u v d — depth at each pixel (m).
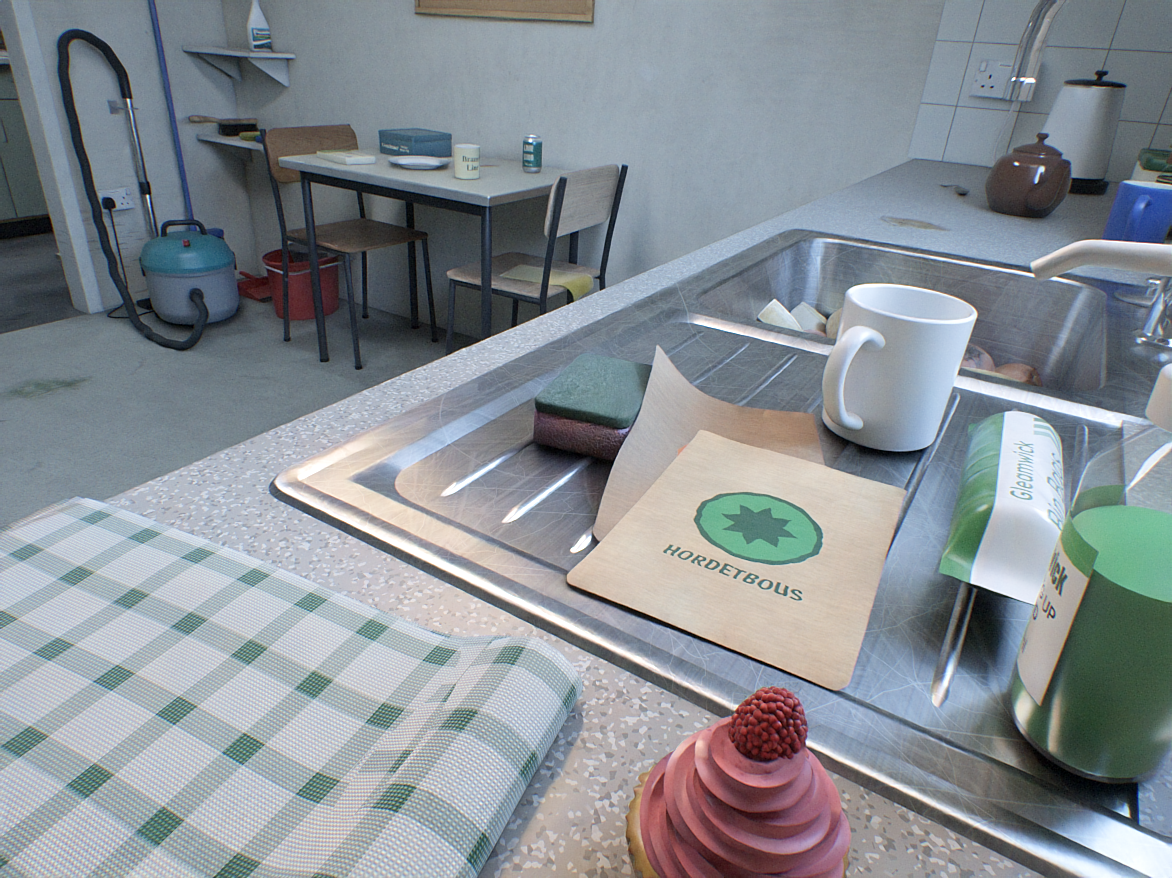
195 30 3.253
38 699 0.279
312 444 0.473
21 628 0.311
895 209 1.353
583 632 0.331
